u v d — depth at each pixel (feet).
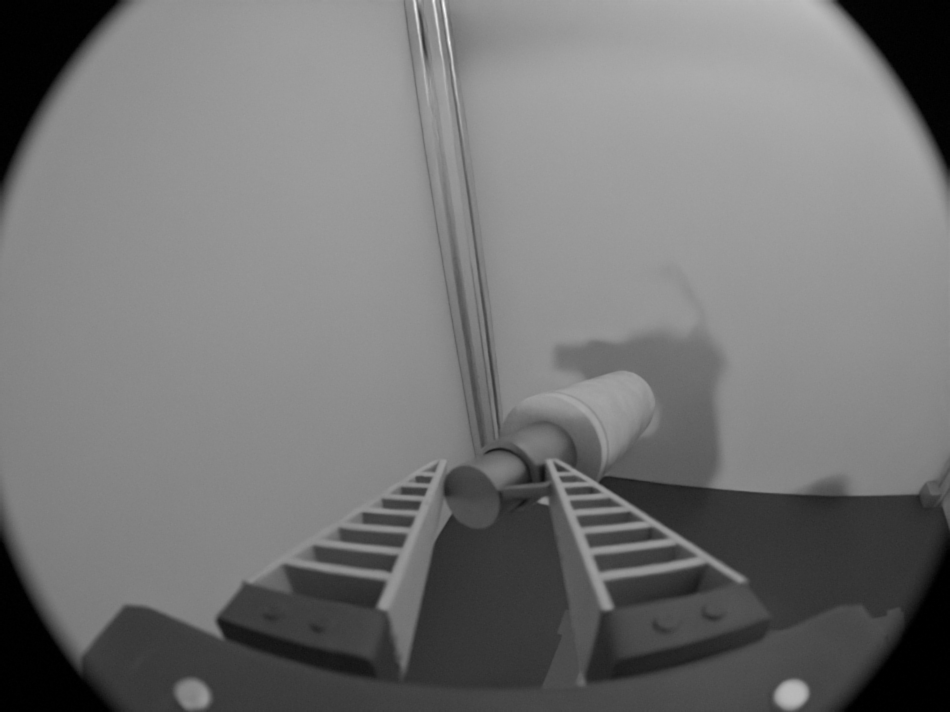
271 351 0.878
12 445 0.270
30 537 0.268
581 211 1.388
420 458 1.582
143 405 0.566
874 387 1.095
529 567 1.566
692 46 0.881
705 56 0.882
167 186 0.548
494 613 1.384
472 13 1.100
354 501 1.210
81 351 0.430
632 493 1.836
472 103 1.318
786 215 1.038
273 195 0.810
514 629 1.306
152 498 0.573
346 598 0.232
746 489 1.647
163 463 0.607
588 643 0.202
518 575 1.537
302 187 0.889
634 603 0.223
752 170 1.026
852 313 1.045
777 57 0.741
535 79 1.182
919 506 1.005
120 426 0.515
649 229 1.313
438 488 0.410
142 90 0.409
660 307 1.441
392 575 0.231
